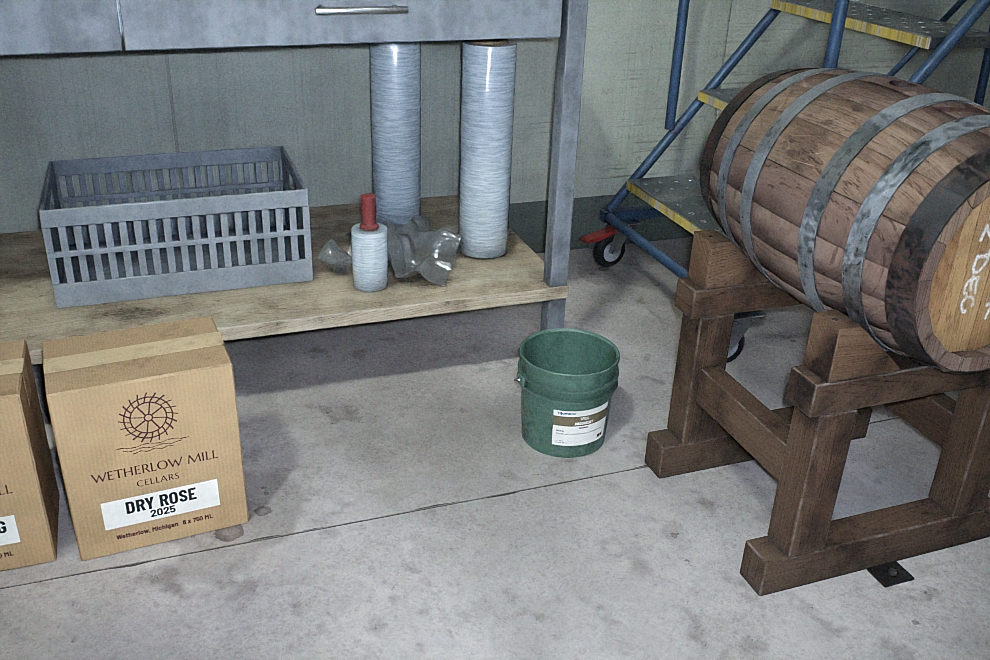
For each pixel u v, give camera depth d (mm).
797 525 1438
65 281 1914
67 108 2143
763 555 1469
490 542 1583
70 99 2137
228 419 1504
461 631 1399
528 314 2373
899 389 1381
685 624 1427
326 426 1883
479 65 1918
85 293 1826
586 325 2328
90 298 1833
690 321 1658
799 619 1444
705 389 1667
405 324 2299
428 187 2532
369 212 1878
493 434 1878
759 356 2213
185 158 2093
